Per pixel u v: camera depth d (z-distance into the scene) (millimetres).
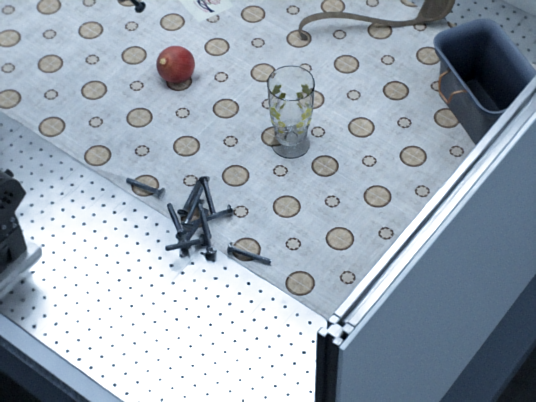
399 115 2175
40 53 2276
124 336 1894
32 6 2355
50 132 2154
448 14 2337
